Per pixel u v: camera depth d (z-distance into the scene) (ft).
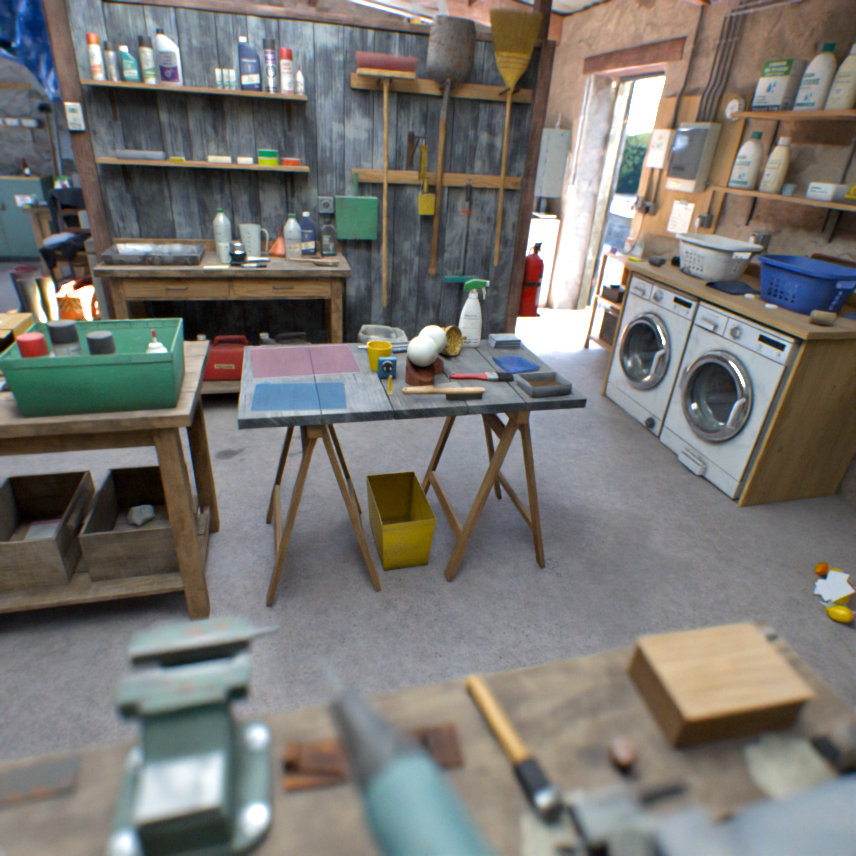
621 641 6.237
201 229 10.264
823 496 9.202
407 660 5.841
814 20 9.048
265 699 5.338
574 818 1.674
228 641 1.982
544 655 6.004
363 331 11.098
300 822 1.829
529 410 5.808
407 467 9.240
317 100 9.709
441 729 2.135
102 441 4.945
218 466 8.913
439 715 2.204
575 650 6.088
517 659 5.936
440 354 6.853
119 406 4.819
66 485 6.589
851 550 7.959
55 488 6.572
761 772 2.068
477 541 7.646
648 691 2.272
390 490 7.723
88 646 5.738
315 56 9.393
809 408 8.092
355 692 1.437
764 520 8.500
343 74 9.621
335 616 6.311
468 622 6.353
